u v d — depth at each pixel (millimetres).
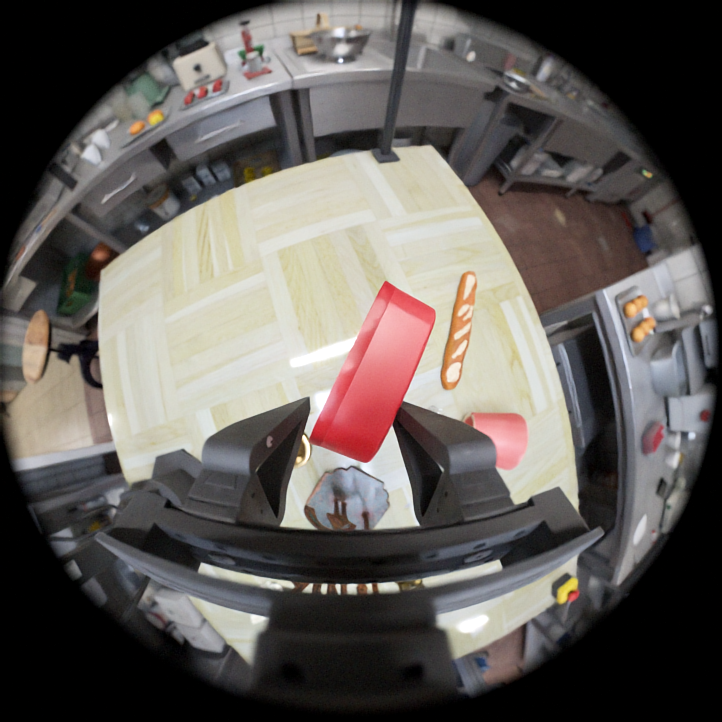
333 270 429
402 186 466
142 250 429
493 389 408
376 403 119
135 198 961
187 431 379
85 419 1070
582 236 1427
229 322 410
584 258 1387
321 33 352
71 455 442
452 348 392
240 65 452
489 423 325
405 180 470
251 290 420
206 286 419
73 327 968
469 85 497
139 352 395
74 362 1124
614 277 1392
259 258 429
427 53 574
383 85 508
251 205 448
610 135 602
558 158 1321
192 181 1015
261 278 424
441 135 1343
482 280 438
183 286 418
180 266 424
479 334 422
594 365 688
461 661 343
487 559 56
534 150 898
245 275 424
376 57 468
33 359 460
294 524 363
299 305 418
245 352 404
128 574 683
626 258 1456
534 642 705
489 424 323
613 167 994
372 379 120
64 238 765
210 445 66
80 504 633
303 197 453
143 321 405
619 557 308
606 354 454
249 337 408
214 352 402
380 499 369
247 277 423
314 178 463
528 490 381
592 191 1367
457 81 484
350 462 384
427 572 55
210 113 427
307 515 277
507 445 300
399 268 434
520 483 383
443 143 1435
